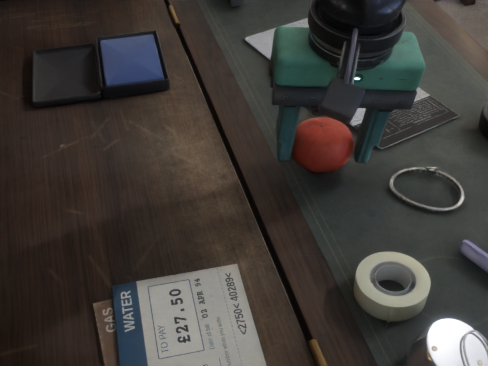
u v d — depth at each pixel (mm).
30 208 590
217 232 565
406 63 496
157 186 609
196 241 557
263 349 478
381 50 473
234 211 583
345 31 517
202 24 828
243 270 533
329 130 586
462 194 588
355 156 603
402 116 677
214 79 737
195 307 502
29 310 507
